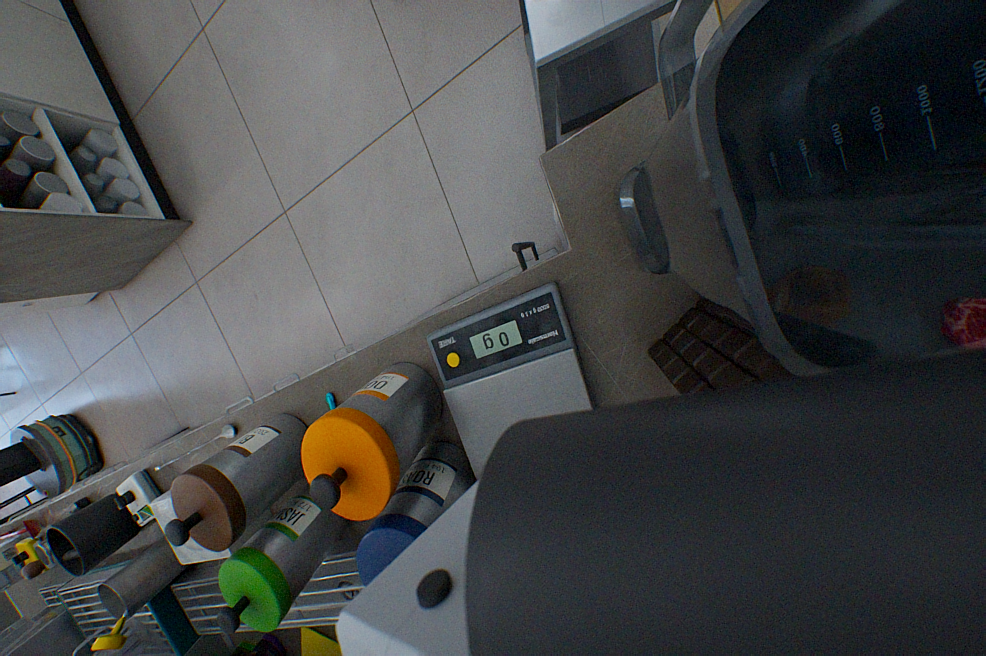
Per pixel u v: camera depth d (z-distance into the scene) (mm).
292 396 525
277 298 1652
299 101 1365
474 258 1309
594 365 374
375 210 1383
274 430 492
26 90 1276
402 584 56
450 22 1134
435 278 1378
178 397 2080
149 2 1459
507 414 377
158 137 1626
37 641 822
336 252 1488
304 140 1401
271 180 1499
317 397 510
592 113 882
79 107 1416
